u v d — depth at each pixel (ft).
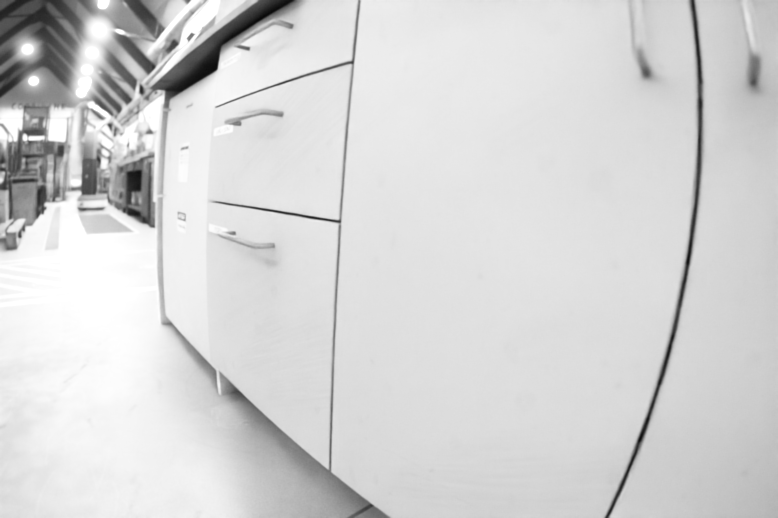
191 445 2.397
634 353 0.907
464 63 1.200
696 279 0.785
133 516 1.641
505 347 1.187
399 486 1.567
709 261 0.759
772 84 0.577
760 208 0.653
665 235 0.836
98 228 12.045
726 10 0.615
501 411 1.206
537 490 1.115
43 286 5.170
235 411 2.925
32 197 11.478
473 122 1.203
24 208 11.308
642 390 0.890
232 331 2.614
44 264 6.519
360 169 1.584
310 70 1.786
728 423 0.713
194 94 3.304
